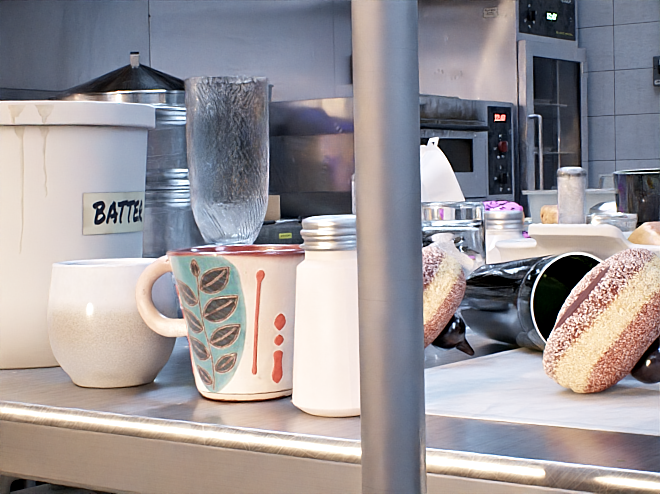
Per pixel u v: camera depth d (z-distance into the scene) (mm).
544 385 863
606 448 663
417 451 510
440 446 678
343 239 764
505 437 698
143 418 785
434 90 6008
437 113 5197
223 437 751
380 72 501
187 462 767
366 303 509
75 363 891
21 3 4617
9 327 998
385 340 505
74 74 4812
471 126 5273
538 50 5832
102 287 880
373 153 503
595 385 805
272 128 5255
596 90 6284
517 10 5770
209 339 825
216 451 754
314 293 765
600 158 6290
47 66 4712
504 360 986
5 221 989
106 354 882
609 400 800
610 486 619
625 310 780
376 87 501
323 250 766
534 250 1109
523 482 644
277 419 766
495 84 5832
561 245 1081
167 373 964
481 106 5458
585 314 784
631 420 733
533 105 5801
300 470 721
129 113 1030
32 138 986
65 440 823
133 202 1054
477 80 5881
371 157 503
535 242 1113
